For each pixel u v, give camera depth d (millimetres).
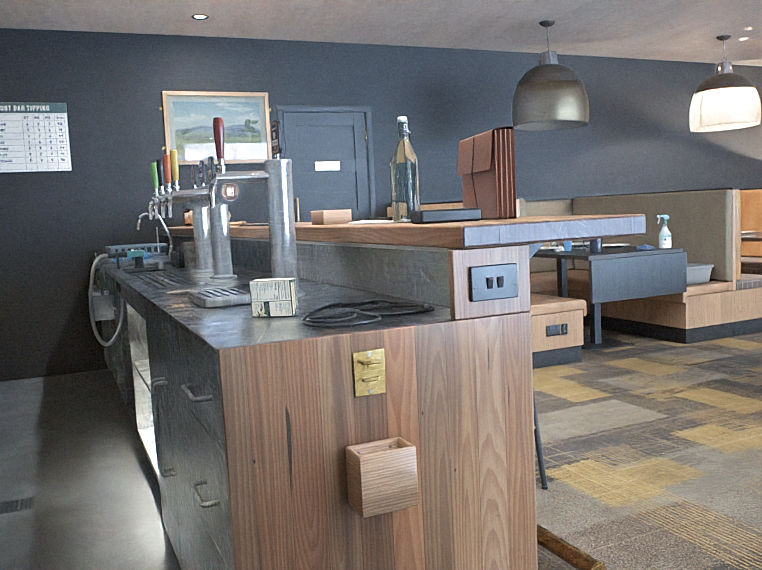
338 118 6363
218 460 1495
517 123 5932
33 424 4193
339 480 1443
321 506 1431
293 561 1415
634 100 7682
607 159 7590
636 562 2246
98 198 5614
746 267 7285
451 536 1559
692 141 8058
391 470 1402
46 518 2816
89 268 5624
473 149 1994
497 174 1864
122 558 2448
